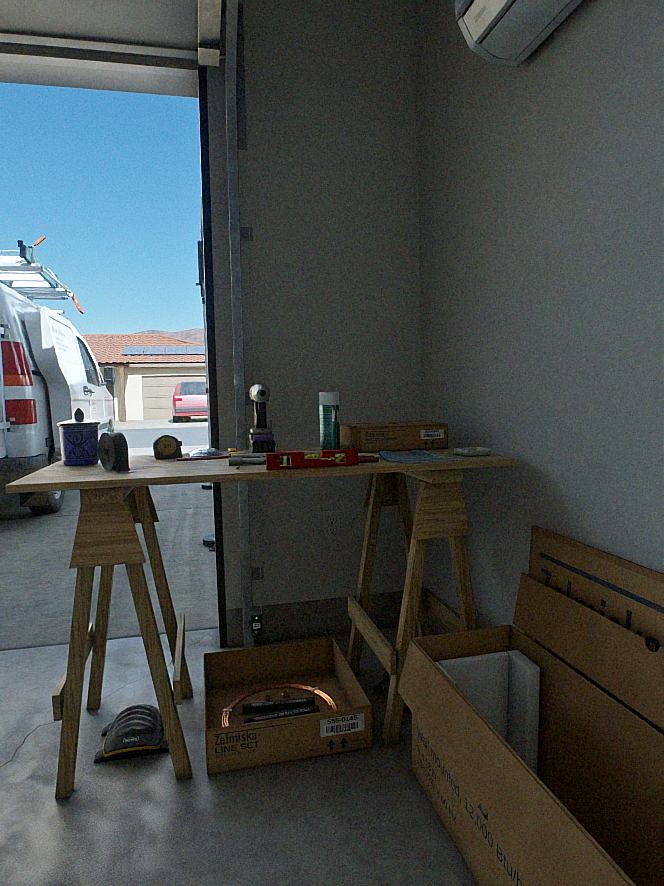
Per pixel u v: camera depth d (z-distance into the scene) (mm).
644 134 1065
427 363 2155
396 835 1185
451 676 1317
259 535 2119
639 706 1008
